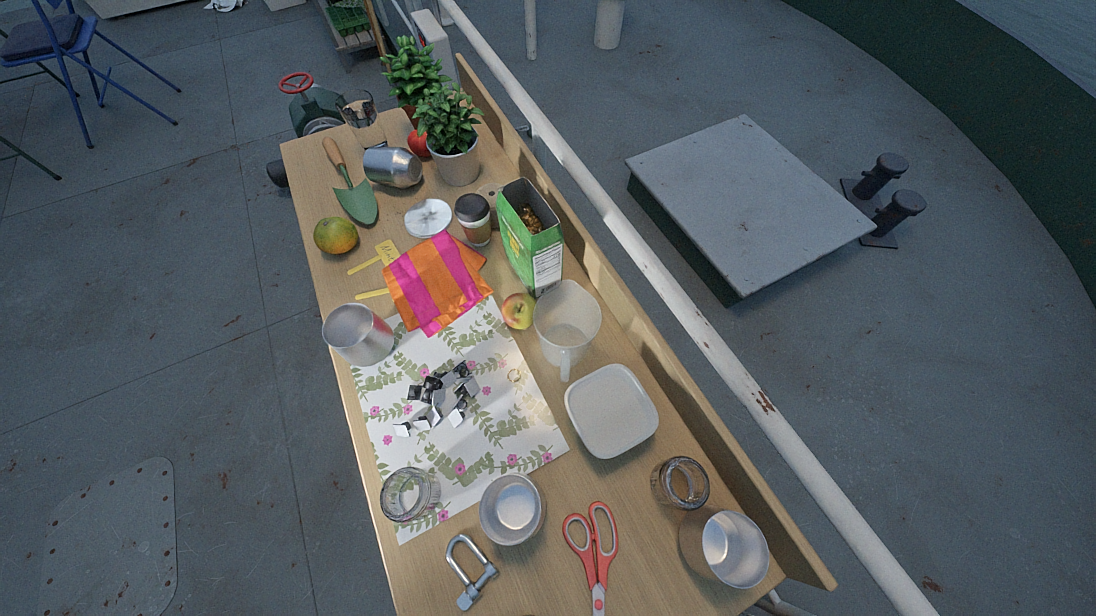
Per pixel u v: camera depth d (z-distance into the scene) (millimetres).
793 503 1285
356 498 1299
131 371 1520
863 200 1916
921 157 2086
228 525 1261
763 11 2848
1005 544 1223
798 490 1304
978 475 1321
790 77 2446
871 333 1583
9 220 1907
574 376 646
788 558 485
